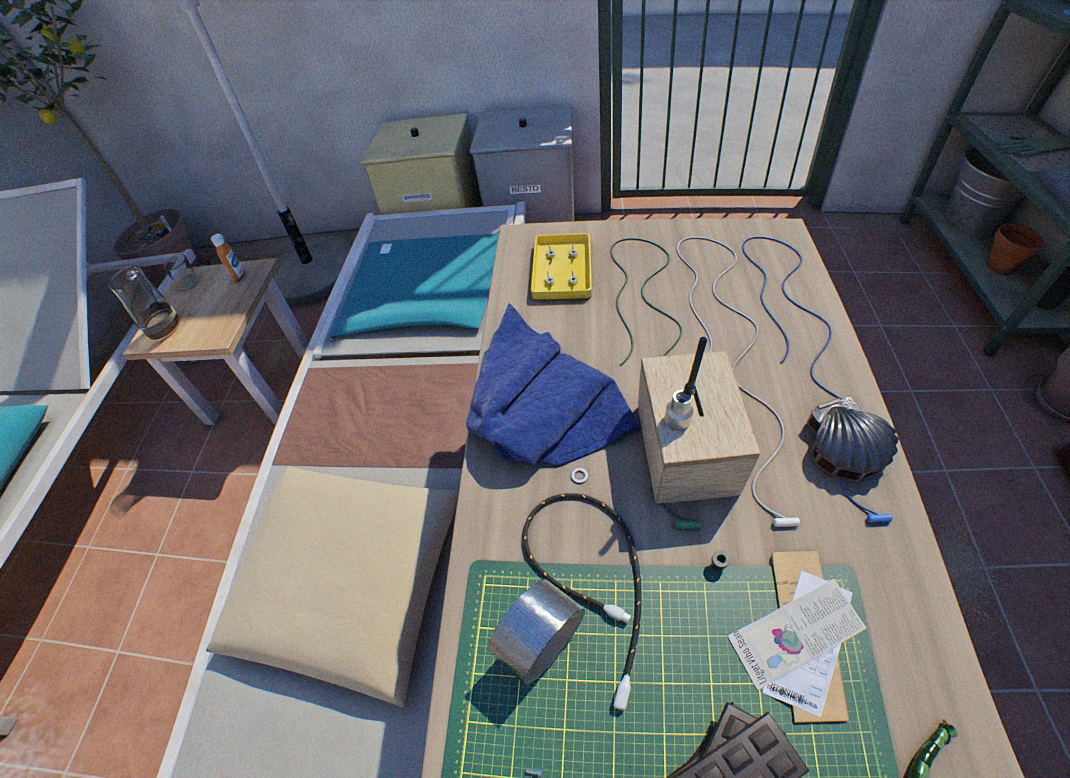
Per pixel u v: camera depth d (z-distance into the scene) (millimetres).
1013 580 1191
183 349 1416
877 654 507
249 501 1202
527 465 699
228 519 1542
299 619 907
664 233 975
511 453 662
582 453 697
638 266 922
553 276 919
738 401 607
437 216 1847
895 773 436
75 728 1180
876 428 625
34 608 1395
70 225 1475
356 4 1659
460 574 616
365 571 953
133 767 1118
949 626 512
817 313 816
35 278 1503
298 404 1378
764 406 718
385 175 1828
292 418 1350
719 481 608
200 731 892
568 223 1020
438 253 1702
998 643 1109
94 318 2139
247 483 1618
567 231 1004
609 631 557
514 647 477
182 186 2256
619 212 2310
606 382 744
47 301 1502
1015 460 1393
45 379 1521
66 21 1624
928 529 582
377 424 1311
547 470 691
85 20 1678
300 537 999
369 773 838
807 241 930
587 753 483
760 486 646
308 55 1800
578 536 632
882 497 615
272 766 850
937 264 1944
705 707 498
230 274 1558
